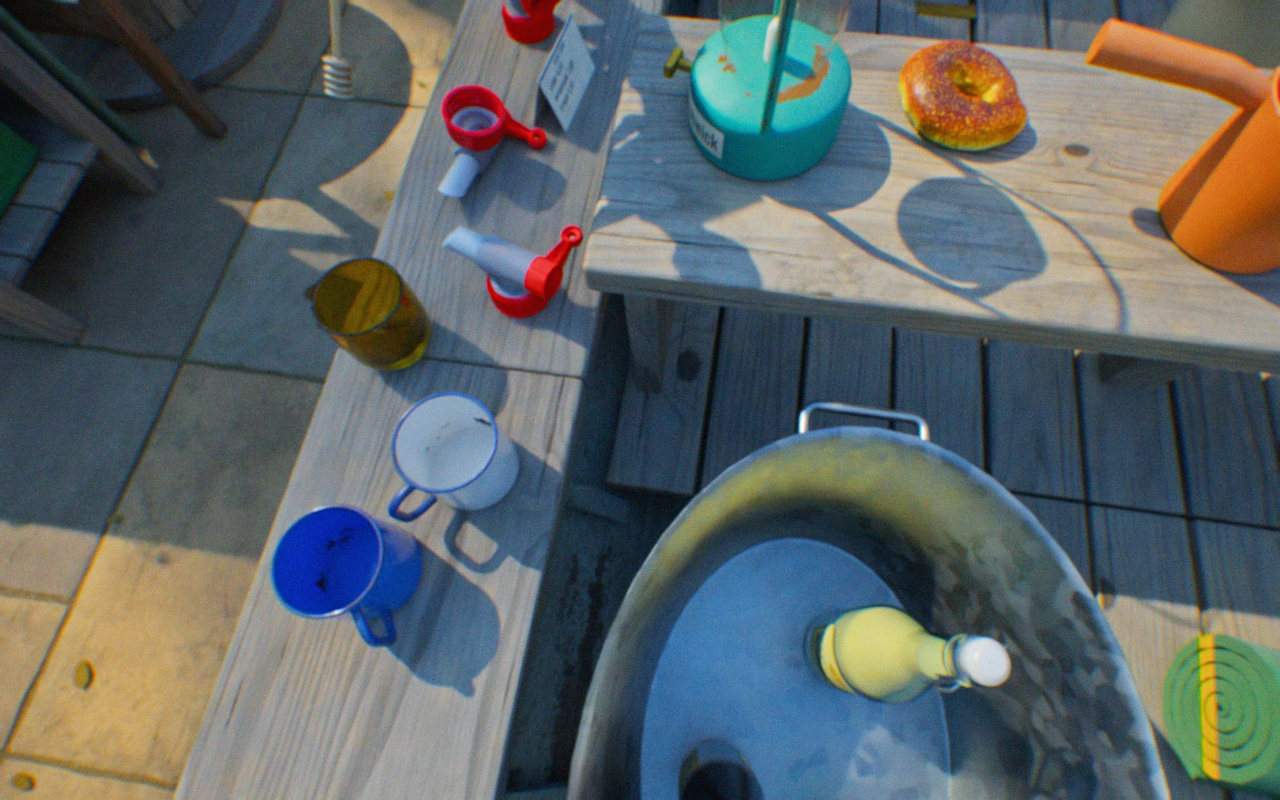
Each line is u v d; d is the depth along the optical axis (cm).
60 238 167.6
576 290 60.0
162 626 132.0
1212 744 54.8
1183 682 59.0
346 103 181.9
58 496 142.4
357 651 49.0
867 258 46.3
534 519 52.3
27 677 129.0
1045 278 45.3
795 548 67.0
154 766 122.8
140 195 172.2
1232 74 37.5
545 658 64.6
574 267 60.9
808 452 48.2
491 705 47.4
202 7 190.7
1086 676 43.5
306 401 149.3
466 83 69.7
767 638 63.9
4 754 124.6
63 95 144.8
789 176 48.5
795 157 46.6
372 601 44.6
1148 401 72.5
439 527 52.3
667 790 59.4
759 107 44.0
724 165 48.4
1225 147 40.7
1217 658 56.0
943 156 49.4
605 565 73.7
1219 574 65.5
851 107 51.3
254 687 48.3
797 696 62.0
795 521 62.8
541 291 53.5
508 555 51.3
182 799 45.7
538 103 65.2
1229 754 52.7
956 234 46.8
